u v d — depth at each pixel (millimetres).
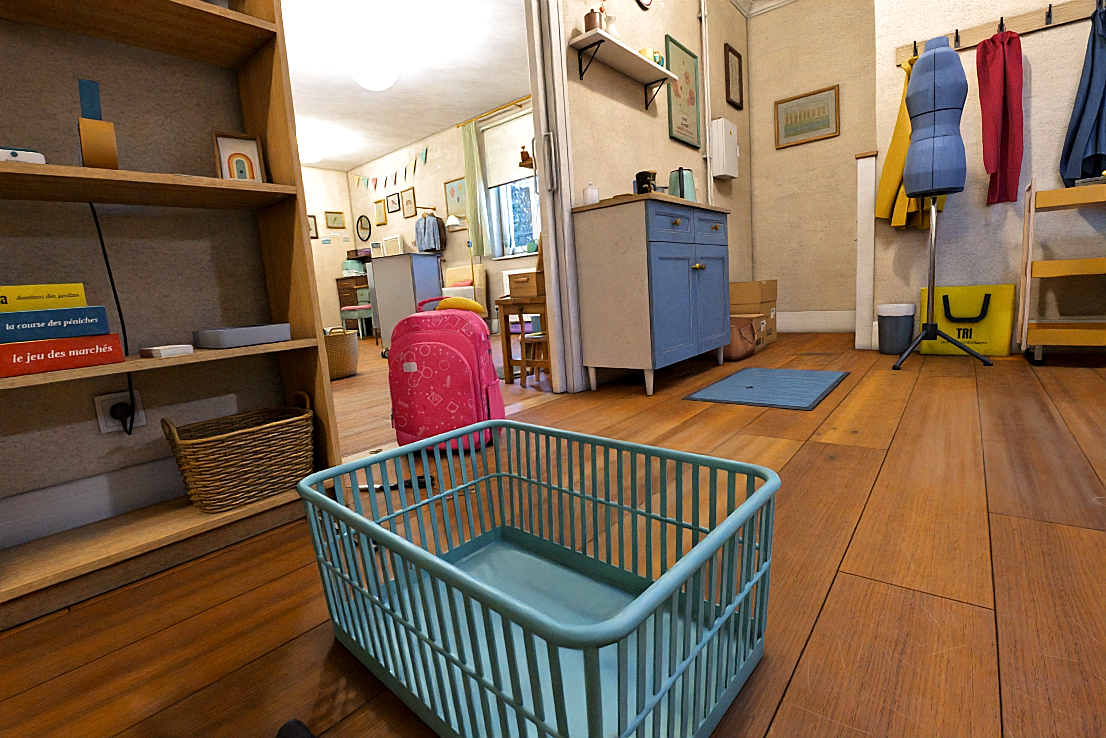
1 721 602
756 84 3967
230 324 1254
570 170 2255
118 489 1080
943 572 781
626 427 1740
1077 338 2063
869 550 864
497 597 404
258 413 1259
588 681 360
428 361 1511
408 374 1527
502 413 1668
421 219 6667
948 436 1395
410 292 4195
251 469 1078
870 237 2870
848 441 1424
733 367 2726
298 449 1156
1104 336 2007
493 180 5944
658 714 430
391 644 592
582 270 2297
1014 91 2304
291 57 4158
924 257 2730
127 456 1102
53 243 990
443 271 6844
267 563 976
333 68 4430
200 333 1090
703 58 3259
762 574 588
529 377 2893
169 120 1130
